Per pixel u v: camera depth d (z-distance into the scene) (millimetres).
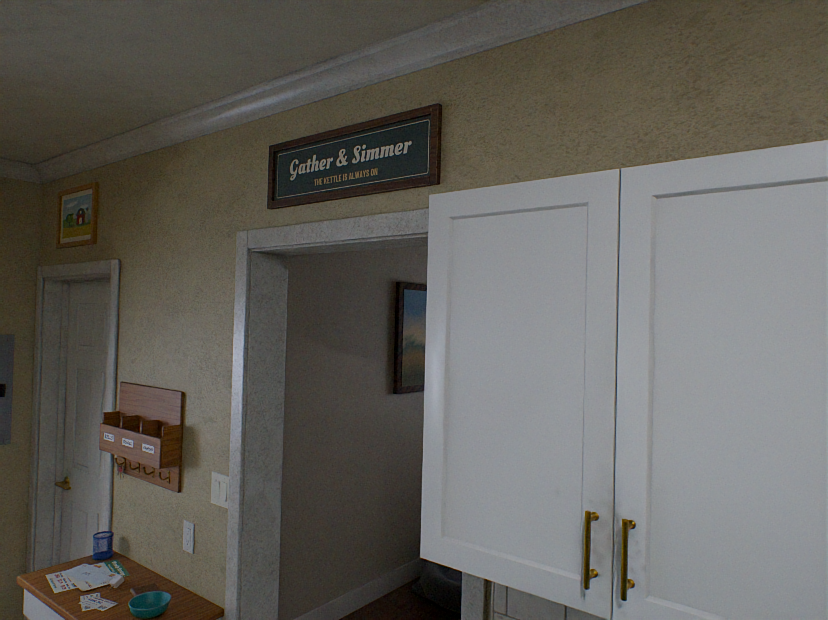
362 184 1797
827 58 1098
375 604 3902
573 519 1041
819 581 822
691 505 925
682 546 931
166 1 1510
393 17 1561
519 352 1115
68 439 3275
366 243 1836
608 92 1349
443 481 1204
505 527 1122
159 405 2452
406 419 4238
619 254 998
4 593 3163
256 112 2115
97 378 3087
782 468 853
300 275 3441
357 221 1795
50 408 3259
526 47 1480
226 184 2238
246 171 2164
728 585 890
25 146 2861
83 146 2836
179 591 2287
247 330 2126
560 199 1065
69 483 3251
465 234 1196
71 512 3239
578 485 1037
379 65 1747
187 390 2356
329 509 3642
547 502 1071
